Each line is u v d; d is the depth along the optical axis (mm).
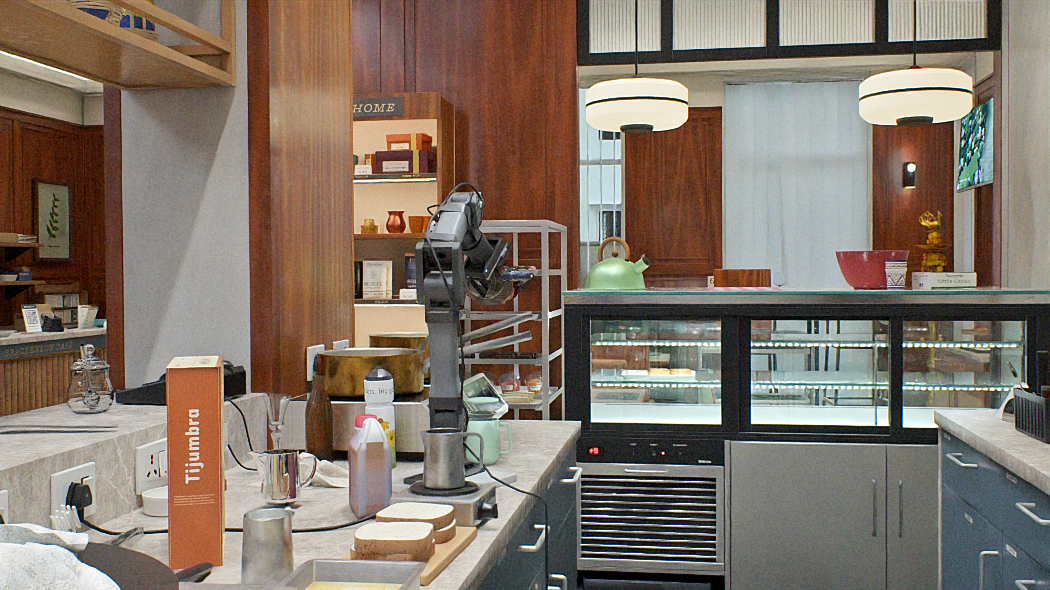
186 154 2482
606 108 4252
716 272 7467
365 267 4846
